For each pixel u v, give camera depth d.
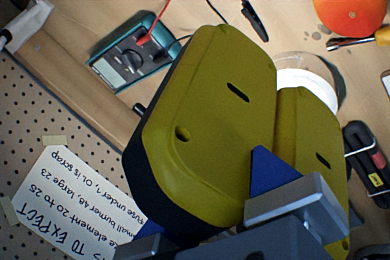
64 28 0.616
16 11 0.599
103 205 0.618
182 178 0.125
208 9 0.495
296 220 0.091
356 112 0.535
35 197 0.533
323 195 0.097
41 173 0.555
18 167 0.530
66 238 0.545
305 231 0.093
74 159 0.609
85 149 0.633
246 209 0.113
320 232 0.106
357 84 0.495
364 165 0.589
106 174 0.647
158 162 0.127
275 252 0.086
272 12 0.462
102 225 0.602
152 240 0.136
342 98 0.526
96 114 0.664
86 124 0.679
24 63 0.597
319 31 0.456
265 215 0.105
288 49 0.499
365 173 0.609
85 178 0.612
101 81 0.695
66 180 0.584
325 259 0.098
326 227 0.104
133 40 0.536
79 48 0.644
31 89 0.591
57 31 0.627
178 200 0.125
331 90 0.467
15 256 0.471
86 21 0.586
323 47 0.473
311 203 0.098
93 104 0.666
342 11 0.368
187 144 0.130
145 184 0.132
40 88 0.605
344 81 0.501
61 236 0.540
